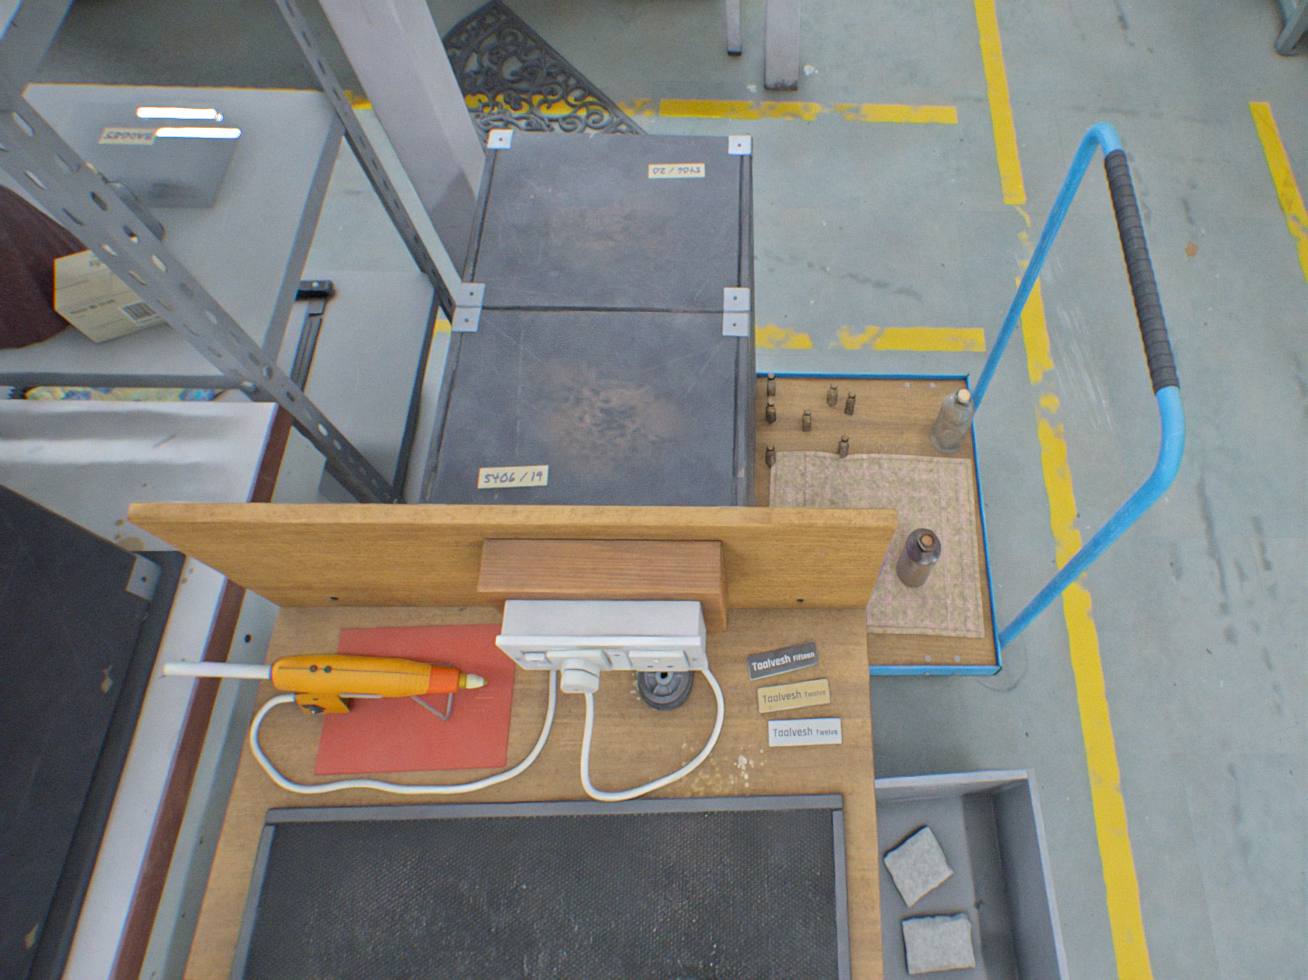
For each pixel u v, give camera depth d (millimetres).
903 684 1605
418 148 1170
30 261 858
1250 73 2361
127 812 729
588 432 941
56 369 886
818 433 1639
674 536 667
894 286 2002
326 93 1035
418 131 1143
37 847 671
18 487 851
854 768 786
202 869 800
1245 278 2052
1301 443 1862
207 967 700
